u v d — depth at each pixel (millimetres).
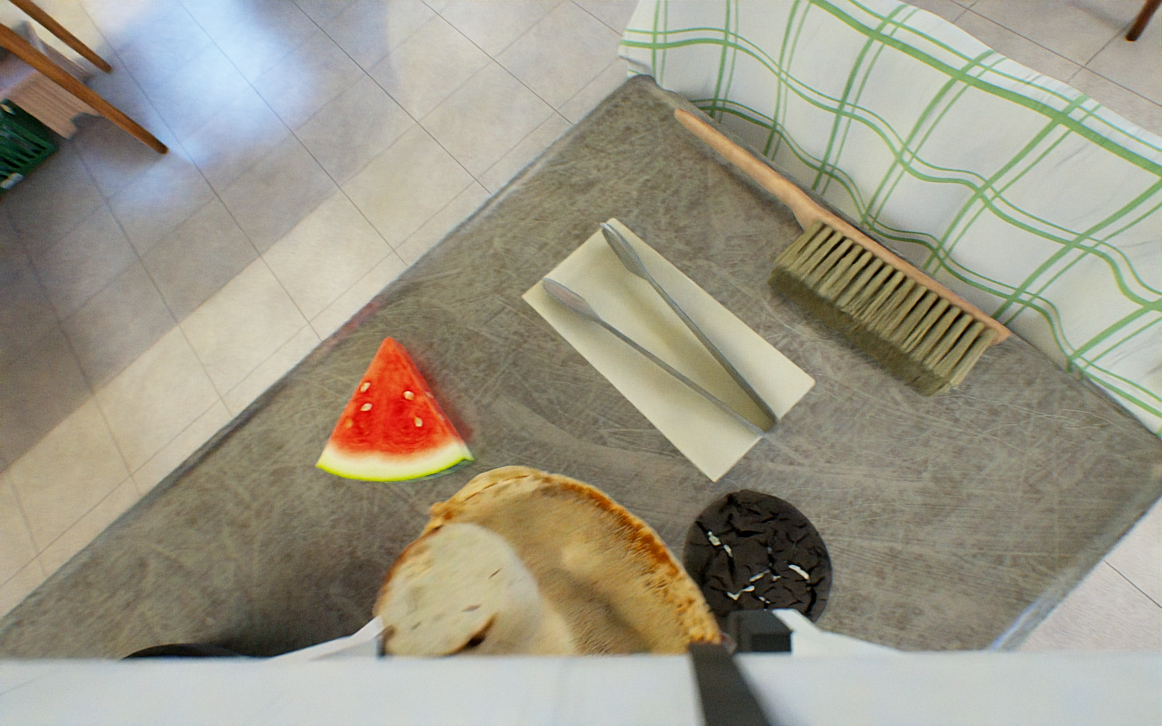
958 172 306
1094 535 292
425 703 57
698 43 391
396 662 69
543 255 412
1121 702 55
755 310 368
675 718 53
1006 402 321
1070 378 310
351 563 366
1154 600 949
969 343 304
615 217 410
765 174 369
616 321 378
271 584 372
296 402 413
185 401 1465
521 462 365
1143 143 238
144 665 69
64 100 1814
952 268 351
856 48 299
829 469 328
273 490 394
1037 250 302
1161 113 1210
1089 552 288
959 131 284
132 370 1532
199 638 370
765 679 61
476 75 1633
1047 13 1340
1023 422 317
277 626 362
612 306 383
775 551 305
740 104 423
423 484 374
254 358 1466
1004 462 312
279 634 360
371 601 355
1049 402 317
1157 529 979
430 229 1489
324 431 401
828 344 351
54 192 1829
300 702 58
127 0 2096
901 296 321
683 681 61
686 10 373
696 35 386
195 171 1733
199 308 1555
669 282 381
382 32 1770
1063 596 280
